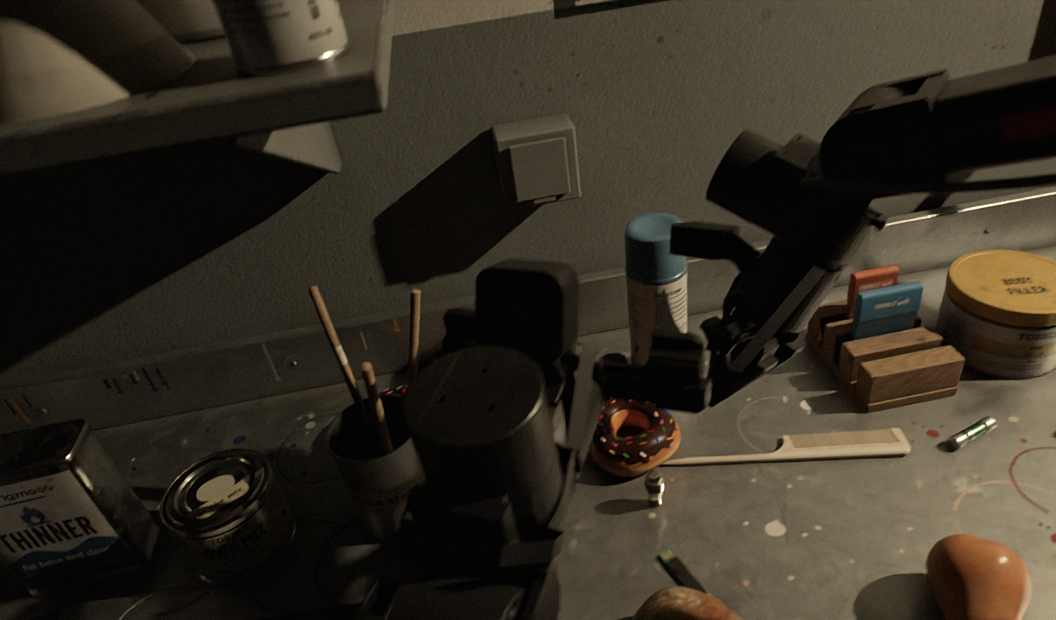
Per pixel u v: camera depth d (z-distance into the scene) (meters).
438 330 0.861
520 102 0.750
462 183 0.791
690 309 0.902
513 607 0.289
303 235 0.797
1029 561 0.574
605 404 0.739
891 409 0.731
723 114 0.793
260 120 0.359
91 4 0.372
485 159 0.780
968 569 0.511
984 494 0.632
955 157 0.419
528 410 0.286
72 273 0.780
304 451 0.789
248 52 0.371
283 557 0.671
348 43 0.402
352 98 0.360
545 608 0.302
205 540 0.614
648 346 0.762
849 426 0.718
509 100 0.747
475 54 0.716
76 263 0.775
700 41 0.743
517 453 0.286
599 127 0.779
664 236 0.688
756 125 0.807
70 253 0.767
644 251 0.695
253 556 0.643
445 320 0.444
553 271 0.334
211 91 0.364
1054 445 0.667
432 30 0.697
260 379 0.861
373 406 0.554
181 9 0.464
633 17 0.719
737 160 0.508
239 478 0.654
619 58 0.740
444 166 0.777
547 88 0.746
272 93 0.353
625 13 0.716
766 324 0.498
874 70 0.791
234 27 0.365
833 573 0.587
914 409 0.727
